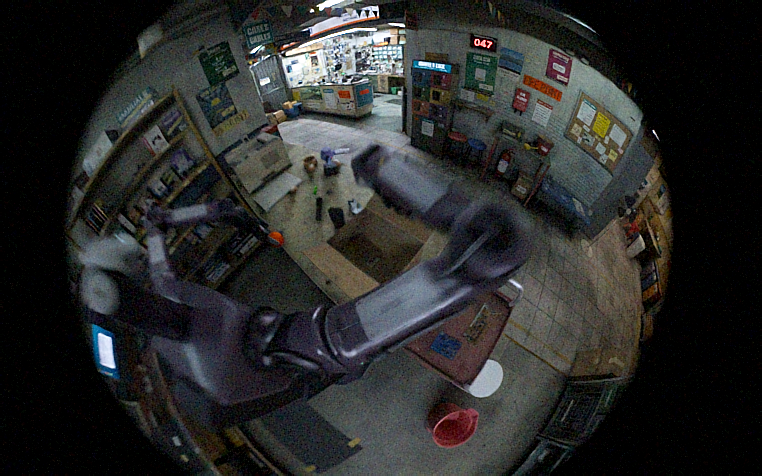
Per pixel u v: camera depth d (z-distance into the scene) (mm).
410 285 188
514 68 1056
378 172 307
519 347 1055
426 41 1472
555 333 999
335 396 1052
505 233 144
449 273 164
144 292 113
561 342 917
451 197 216
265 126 1516
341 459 659
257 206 995
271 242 719
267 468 410
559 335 969
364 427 873
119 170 434
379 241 773
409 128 2948
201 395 133
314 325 197
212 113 1000
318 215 857
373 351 181
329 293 666
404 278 196
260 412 229
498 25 717
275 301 1562
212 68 713
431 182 243
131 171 561
